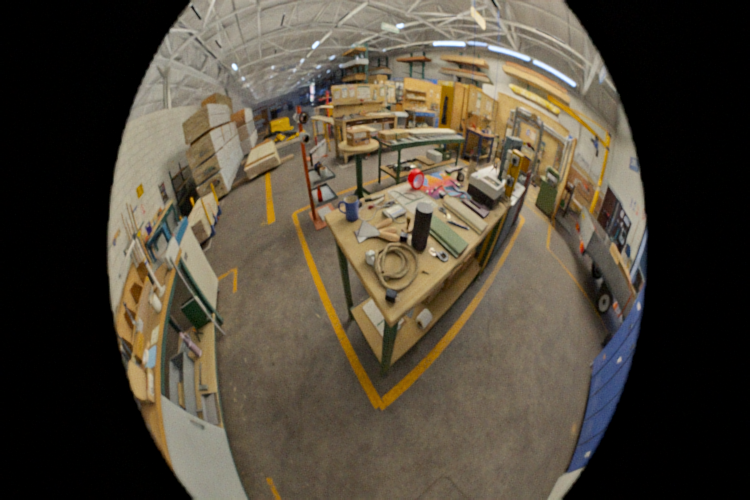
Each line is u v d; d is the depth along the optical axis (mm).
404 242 808
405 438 888
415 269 703
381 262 714
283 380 1107
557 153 3224
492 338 1332
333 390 1116
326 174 2075
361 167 2503
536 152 1731
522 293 1622
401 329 1264
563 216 3057
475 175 1095
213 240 2225
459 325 1462
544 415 658
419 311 1361
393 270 700
